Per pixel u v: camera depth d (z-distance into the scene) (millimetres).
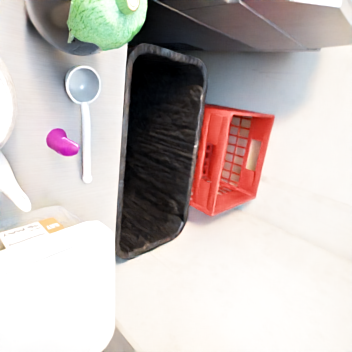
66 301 293
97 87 327
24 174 317
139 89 904
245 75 1092
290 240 983
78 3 190
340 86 858
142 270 704
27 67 286
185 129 789
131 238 768
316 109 917
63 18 211
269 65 1015
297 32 633
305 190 977
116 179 423
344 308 674
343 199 893
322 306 669
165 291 642
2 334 249
